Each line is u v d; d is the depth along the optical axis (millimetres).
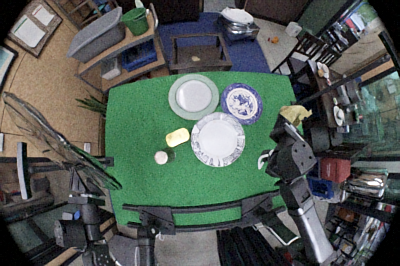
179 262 1066
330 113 621
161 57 965
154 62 957
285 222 1156
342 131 814
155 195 521
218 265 1055
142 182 530
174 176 537
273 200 514
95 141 1142
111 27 436
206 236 1155
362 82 498
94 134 1133
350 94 523
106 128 569
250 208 478
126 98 594
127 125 571
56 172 1216
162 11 1321
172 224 456
